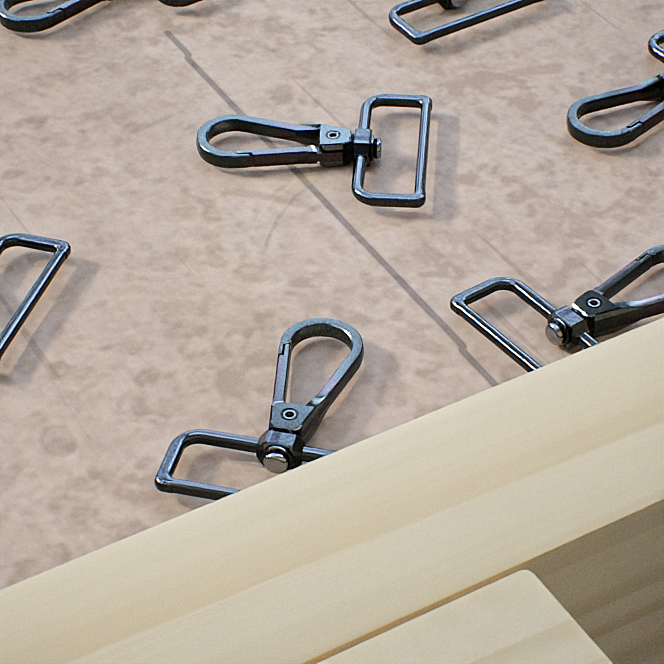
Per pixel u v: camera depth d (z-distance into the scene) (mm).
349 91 489
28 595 175
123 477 385
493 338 410
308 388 405
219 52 503
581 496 184
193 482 377
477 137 473
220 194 456
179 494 382
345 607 174
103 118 480
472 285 430
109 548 179
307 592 175
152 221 448
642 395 195
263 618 173
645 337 201
